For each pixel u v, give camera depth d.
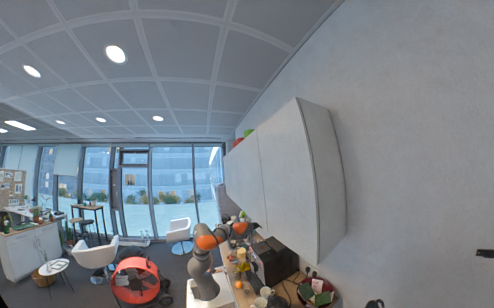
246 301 0.378
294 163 0.446
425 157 0.145
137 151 2.264
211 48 0.644
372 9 0.181
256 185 0.783
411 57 0.136
